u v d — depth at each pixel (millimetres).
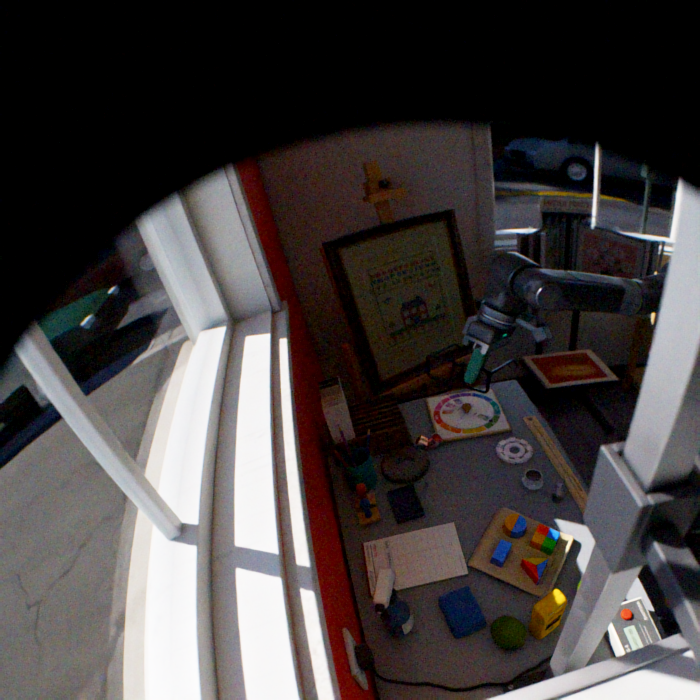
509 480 1073
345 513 1076
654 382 217
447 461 1115
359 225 1263
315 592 475
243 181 586
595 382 1887
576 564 965
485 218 1322
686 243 129
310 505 756
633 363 2113
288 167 911
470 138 935
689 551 291
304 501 542
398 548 1012
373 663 756
